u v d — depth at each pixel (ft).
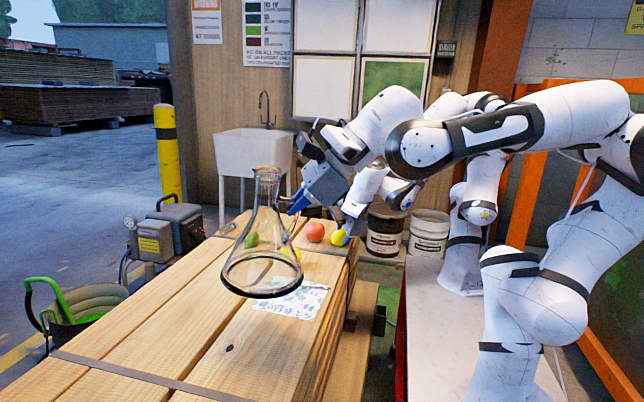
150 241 5.922
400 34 8.364
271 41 10.030
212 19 10.280
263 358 2.467
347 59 8.821
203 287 3.280
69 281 7.275
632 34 8.078
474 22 8.750
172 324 2.765
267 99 10.330
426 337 3.398
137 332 2.660
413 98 2.069
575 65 8.515
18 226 9.759
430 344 3.307
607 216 2.000
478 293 4.135
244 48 10.276
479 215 3.668
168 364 2.375
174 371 2.321
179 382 2.233
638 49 8.134
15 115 23.684
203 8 10.247
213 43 10.487
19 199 11.836
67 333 4.400
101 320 2.772
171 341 2.585
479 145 1.797
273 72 10.331
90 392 2.138
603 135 1.977
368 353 4.341
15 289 6.922
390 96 2.080
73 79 29.937
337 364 3.994
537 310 1.939
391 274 8.137
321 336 2.856
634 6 7.916
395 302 7.083
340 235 4.170
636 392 4.028
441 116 3.585
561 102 1.885
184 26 10.448
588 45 8.336
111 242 9.075
